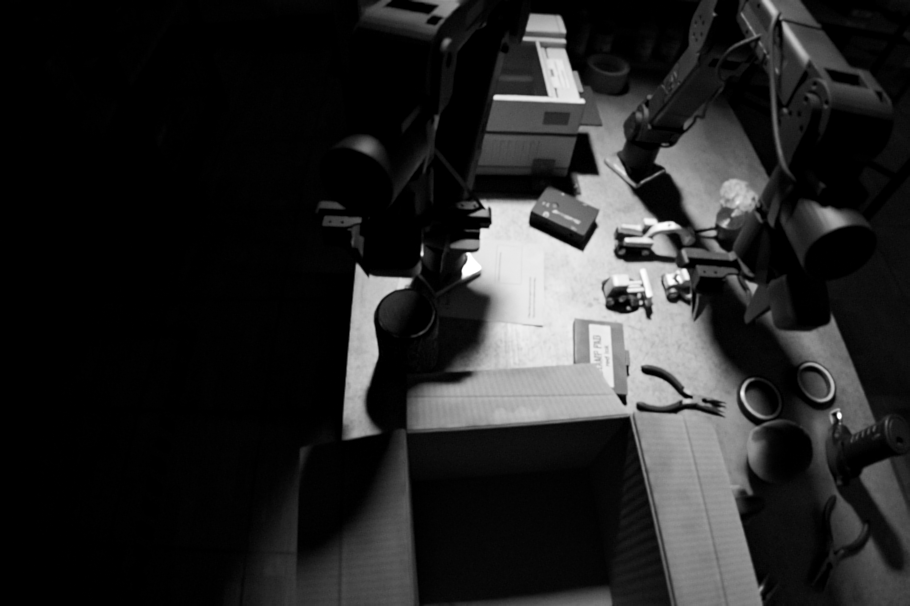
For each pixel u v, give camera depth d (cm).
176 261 182.6
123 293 174.2
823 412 70.3
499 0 51.5
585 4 235.6
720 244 86.1
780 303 44.0
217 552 132.3
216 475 143.5
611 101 105.7
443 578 56.9
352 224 51.2
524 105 78.5
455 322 75.3
